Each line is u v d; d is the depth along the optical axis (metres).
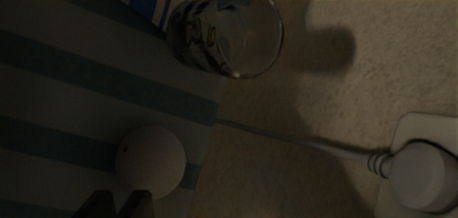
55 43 0.243
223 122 0.476
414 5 0.323
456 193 0.242
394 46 0.329
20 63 0.235
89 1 0.249
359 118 0.341
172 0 0.272
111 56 0.258
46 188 0.248
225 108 0.545
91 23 0.251
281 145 0.421
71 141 0.252
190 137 0.289
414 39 0.315
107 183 0.265
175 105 0.281
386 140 0.312
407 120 0.288
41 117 0.243
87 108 0.254
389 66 0.328
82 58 0.250
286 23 0.474
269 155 0.434
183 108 0.284
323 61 0.400
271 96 0.460
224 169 0.506
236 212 0.459
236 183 0.474
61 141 0.249
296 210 0.376
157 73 0.273
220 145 0.530
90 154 0.258
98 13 0.252
